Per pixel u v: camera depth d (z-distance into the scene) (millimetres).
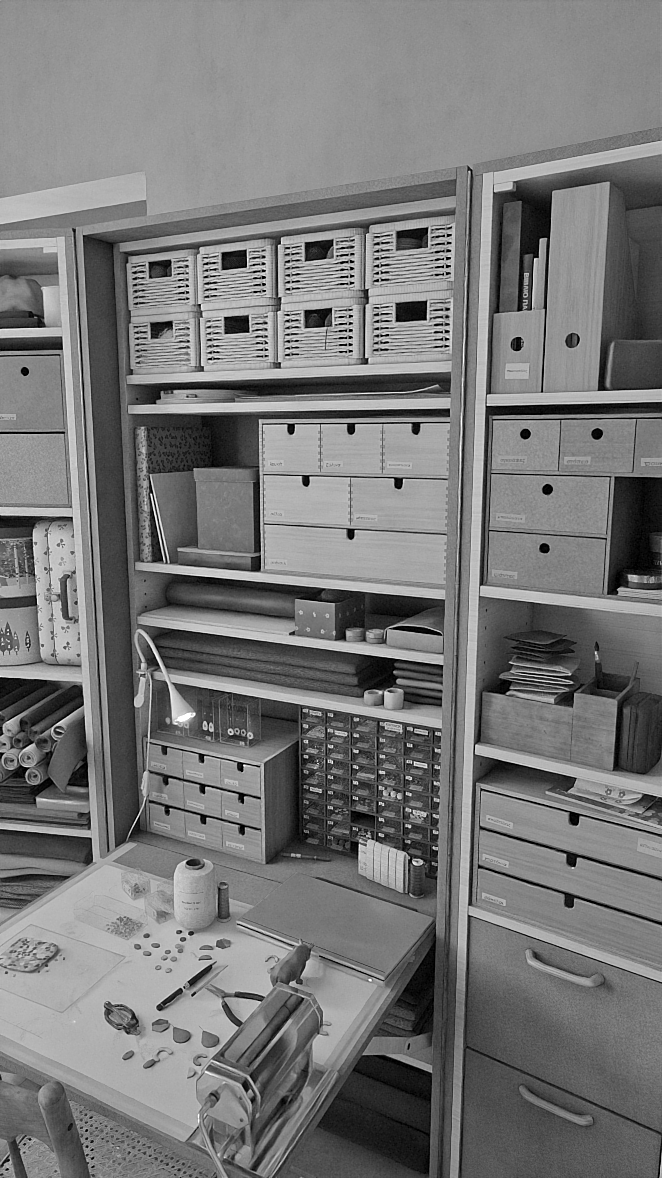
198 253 1691
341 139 1883
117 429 1819
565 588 1326
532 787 1452
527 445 1325
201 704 2166
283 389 1937
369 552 1609
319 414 1904
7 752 1921
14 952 1519
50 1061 1263
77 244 1688
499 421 1345
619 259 1276
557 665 1414
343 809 1906
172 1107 1177
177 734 1965
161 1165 1418
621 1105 1410
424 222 1446
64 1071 1244
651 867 1318
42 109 2267
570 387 1275
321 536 1653
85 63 2175
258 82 1955
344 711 1682
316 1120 1166
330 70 1868
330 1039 1309
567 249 1245
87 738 1901
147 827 1997
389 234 1483
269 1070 1089
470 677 1439
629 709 1312
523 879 1523
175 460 1911
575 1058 1445
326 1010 1375
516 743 1427
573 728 1364
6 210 2521
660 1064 1358
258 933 1564
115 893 1726
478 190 1297
